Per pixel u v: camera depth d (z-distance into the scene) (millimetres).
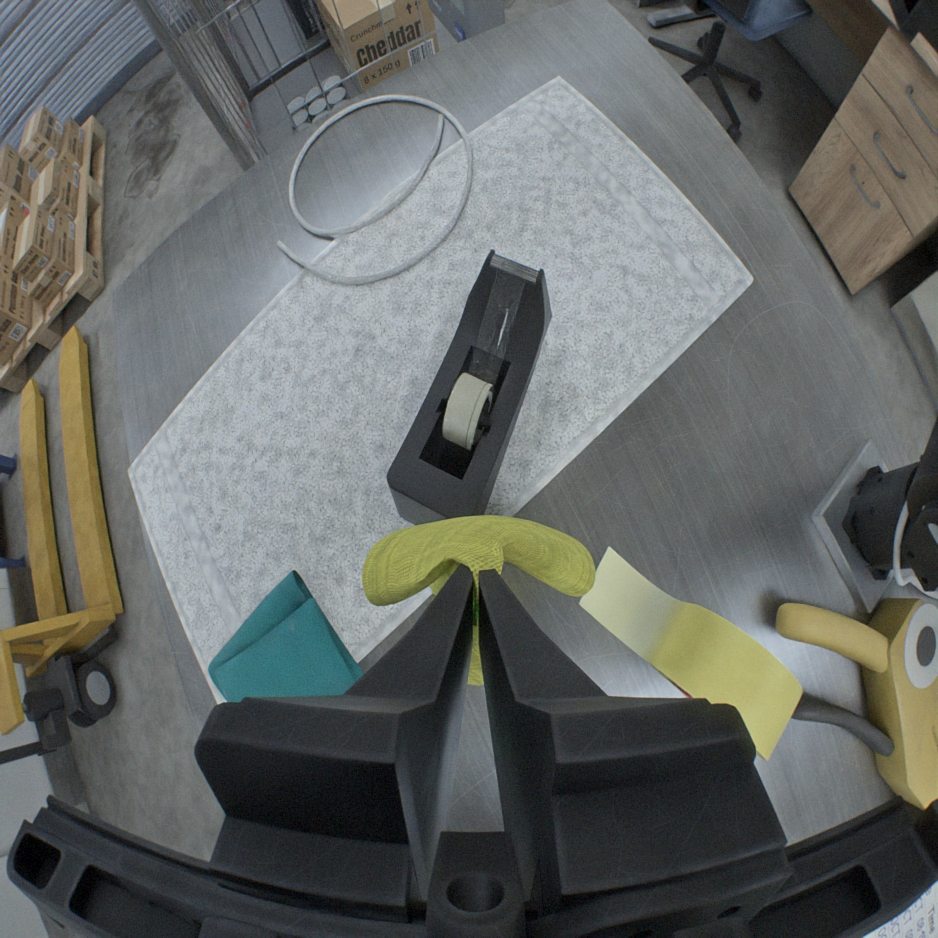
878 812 51
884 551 223
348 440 312
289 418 320
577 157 331
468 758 277
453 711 89
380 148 356
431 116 357
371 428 312
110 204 1602
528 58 360
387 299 326
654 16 1403
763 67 1371
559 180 329
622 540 289
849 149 914
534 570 172
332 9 1011
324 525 305
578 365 305
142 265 371
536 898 52
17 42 1156
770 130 1317
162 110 1671
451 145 349
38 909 743
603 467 297
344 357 322
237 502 314
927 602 253
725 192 320
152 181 1576
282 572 303
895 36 594
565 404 301
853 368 288
